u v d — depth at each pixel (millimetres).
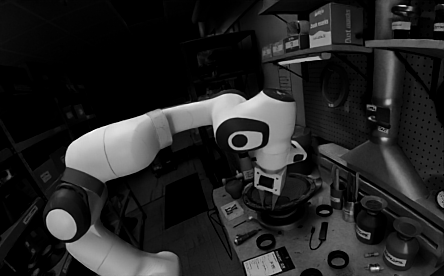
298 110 1306
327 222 924
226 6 1366
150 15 1447
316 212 973
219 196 1161
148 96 4266
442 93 506
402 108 657
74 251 328
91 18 876
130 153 295
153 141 332
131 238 2063
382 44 364
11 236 481
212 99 391
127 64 3278
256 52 1276
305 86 1059
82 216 277
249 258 822
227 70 1750
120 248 417
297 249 842
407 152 743
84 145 242
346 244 848
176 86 4540
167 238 2379
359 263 782
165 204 2961
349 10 462
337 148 1027
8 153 456
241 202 1096
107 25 1170
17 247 1390
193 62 4333
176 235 2403
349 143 1005
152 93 4279
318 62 868
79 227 278
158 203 3018
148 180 3793
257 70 1384
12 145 477
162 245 2297
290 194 955
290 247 851
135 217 2582
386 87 556
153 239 2391
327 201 1054
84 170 261
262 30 1135
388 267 763
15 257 745
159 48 3132
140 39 2121
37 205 688
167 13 1602
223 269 1997
